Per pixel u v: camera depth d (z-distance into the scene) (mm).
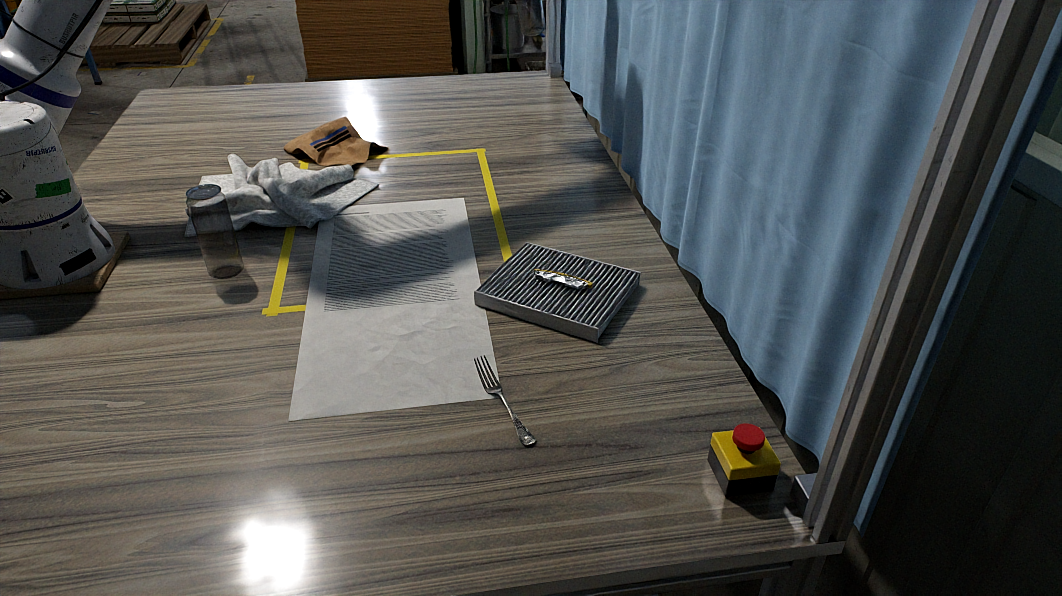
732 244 1224
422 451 1037
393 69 4843
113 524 939
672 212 1468
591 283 1311
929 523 1270
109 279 1402
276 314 1308
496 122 2061
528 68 4796
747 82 1100
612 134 1876
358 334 1259
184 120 2066
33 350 1227
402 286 1381
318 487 985
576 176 1773
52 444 1053
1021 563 1079
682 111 1363
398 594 855
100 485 991
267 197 1621
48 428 1079
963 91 608
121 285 1385
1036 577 1055
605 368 1185
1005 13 554
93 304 1335
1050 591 1034
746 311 1189
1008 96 590
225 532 927
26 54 1360
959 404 1168
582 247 1498
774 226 1057
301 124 2046
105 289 1374
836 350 936
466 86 2308
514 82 2339
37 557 901
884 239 823
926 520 1277
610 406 1112
